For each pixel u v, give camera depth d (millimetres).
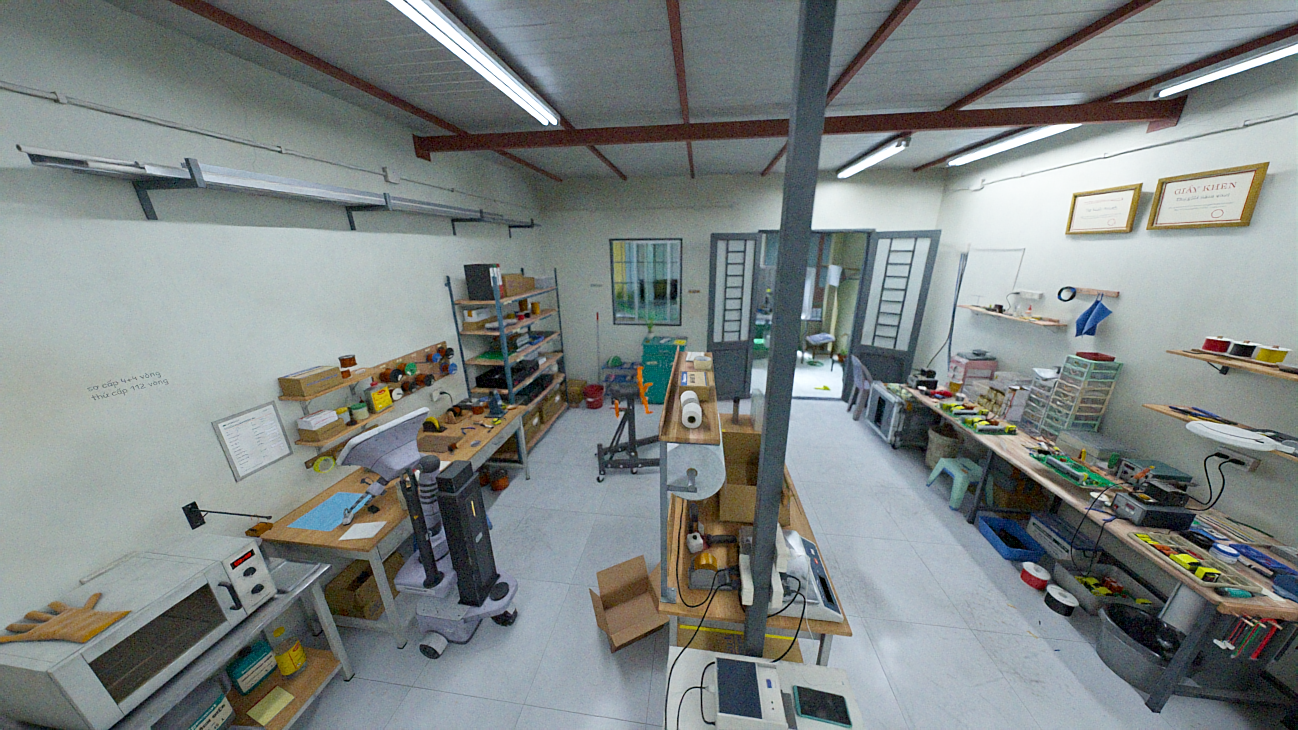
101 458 1222
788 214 757
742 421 2600
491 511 2770
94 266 1198
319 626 1888
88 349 1190
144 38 1292
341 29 1360
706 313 4580
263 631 1645
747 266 4265
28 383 1085
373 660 1769
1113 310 2238
